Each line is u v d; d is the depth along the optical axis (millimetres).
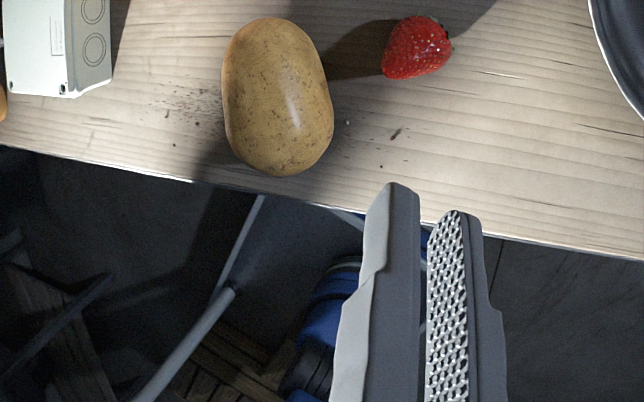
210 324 1109
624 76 219
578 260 1204
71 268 1968
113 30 343
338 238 1077
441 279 161
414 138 311
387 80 300
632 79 230
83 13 305
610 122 264
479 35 269
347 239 1071
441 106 296
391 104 306
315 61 273
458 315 141
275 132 261
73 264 1946
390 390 110
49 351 2011
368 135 320
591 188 286
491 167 303
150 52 342
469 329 134
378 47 292
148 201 1591
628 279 1175
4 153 1539
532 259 1248
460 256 155
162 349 1985
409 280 135
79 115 395
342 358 130
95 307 2038
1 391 1171
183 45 331
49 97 399
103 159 408
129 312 1943
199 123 357
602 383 1358
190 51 332
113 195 1641
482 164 304
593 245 302
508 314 1349
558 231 307
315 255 1118
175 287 1746
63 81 313
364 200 343
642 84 233
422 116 303
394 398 109
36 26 299
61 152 425
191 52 332
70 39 301
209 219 1533
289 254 1141
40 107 410
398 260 139
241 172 365
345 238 1072
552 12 247
